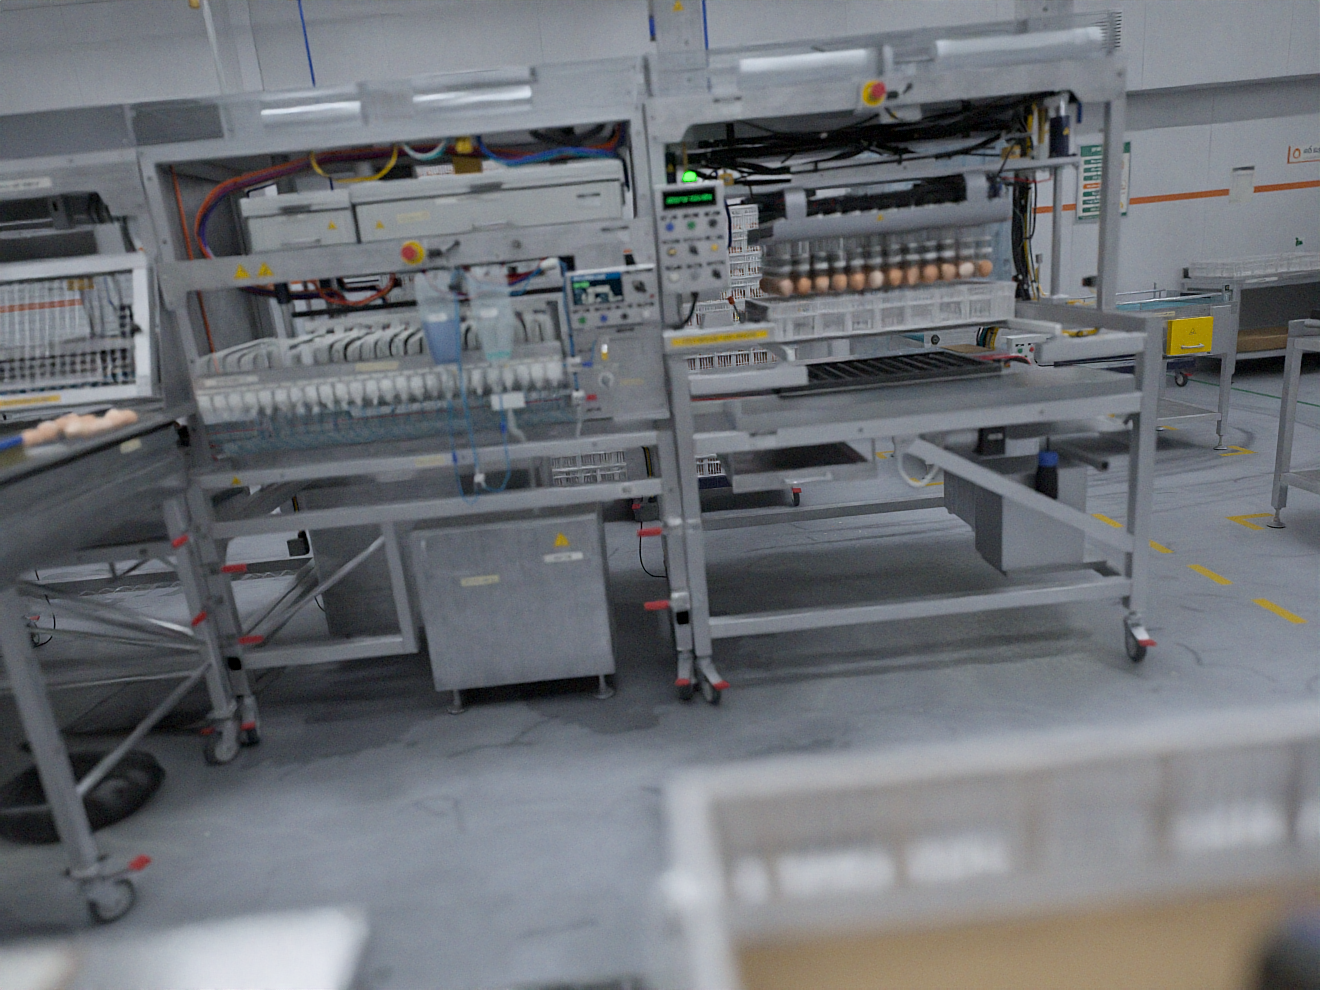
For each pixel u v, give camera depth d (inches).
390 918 78.62
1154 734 24.50
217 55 123.54
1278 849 25.41
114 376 116.60
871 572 149.33
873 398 104.83
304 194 102.68
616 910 76.96
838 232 108.21
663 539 139.29
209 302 116.38
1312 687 101.46
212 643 104.84
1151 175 289.23
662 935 24.49
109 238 103.25
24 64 256.91
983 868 25.19
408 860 86.29
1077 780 88.72
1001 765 24.21
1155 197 291.10
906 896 25.23
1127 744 24.20
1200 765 24.55
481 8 257.80
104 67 257.95
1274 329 291.90
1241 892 24.81
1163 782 24.57
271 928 29.02
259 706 121.81
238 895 83.58
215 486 103.90
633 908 77.00
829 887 25.06
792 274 118.80
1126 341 101.43
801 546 165.57
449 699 118.56
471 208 104.05
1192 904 24.55
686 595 107.59
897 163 113.95
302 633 146.50
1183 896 24.86
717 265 103.25
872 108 101.56
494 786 97.38
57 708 127.22
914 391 106.88
